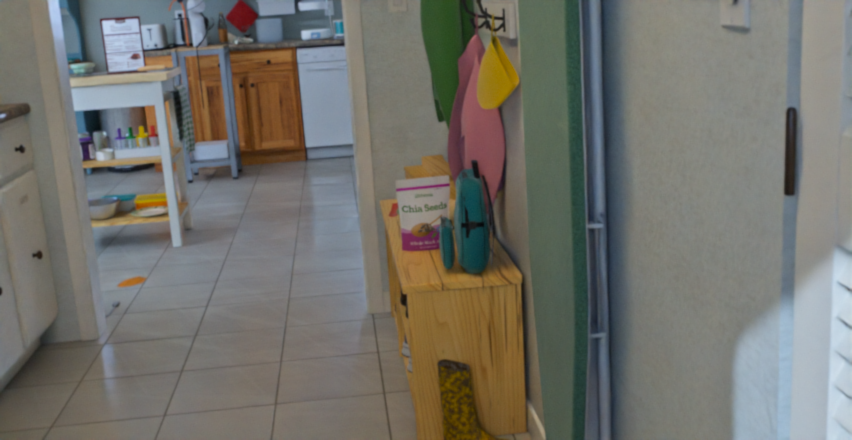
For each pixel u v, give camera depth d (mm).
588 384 1670
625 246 1518
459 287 2371
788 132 918
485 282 2376
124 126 6873
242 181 6290
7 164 2953
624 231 1517
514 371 2443
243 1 7172
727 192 1098
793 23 919
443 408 2373
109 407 2815
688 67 1185
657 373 1410
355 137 3342
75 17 6913
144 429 2652
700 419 1247
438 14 2818
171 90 4770
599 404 1662
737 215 1075
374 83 3319
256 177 6401
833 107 852
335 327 3377
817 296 910
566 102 1457
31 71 3187
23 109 3135
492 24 2292
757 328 1047
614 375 1648
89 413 2782
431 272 2452
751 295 1056
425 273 2447
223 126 6751
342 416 2654
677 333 1308
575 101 1451
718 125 1107
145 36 6679
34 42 3167
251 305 3684
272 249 4502
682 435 1323
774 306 1000
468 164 2599
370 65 3304
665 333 1359
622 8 1430
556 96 1520
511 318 2409
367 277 3462
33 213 3161
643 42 1347
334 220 5011
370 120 3347
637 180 1428
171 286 4005
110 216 4663
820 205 890
